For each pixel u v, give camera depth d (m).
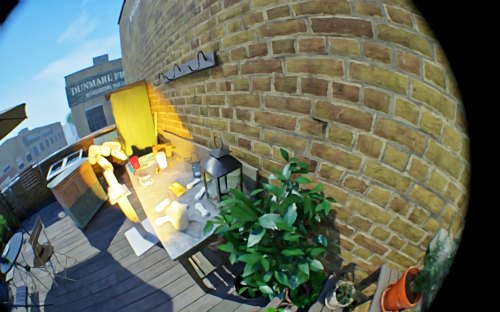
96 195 2.009
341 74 0.279
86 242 1.414
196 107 0.974
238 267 1.200
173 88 1.122
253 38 0.442
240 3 0.371
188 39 0.718
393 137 0.207
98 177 3.070
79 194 1.642
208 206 0.817
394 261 0.199
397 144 0.199
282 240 0.428
